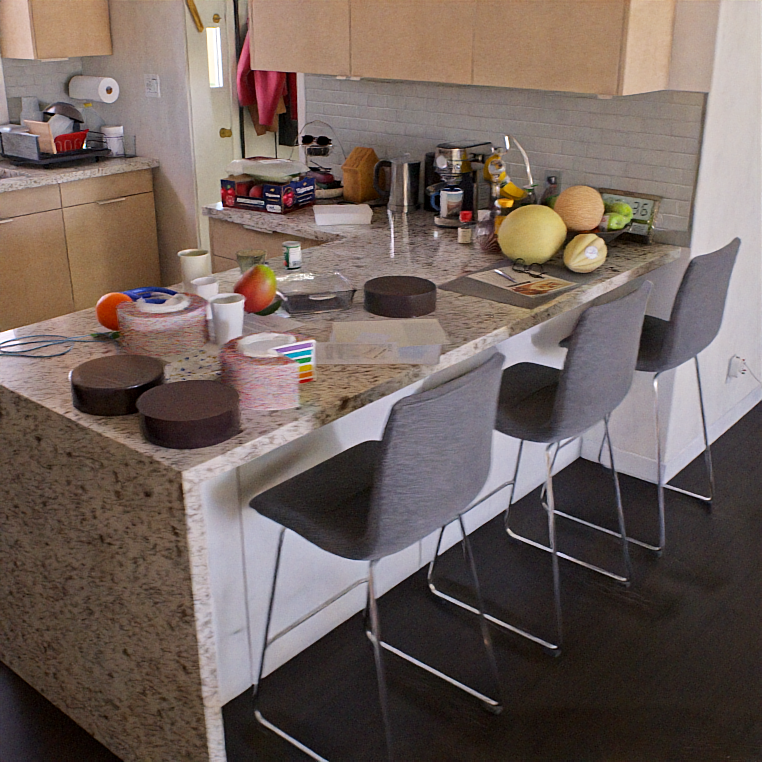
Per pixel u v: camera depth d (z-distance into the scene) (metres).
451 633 2.712
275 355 1.961
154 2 4.621
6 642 2.515
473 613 2.801
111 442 1.831
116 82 4.946
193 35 4.570
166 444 1.776
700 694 2.468
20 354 2.239
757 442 3.876
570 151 3.390
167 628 1.905
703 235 3.259
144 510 1.825
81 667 2.241
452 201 3.434
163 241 5.140
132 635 2.016
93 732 2.312
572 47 2.926
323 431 2.468
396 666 2.577
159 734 2.075
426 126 3.770
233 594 2.352
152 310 2.226
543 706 2.430
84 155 4.772
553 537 2.537
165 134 4.863
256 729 2.351
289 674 2.545
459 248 3.197
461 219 3.223
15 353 2.256
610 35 2.835
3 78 4.827
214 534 2.246
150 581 1.893
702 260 2.757
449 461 1.930
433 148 3.779
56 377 2.114
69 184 4.619
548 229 2.890
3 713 2.394
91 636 2.152
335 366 2.180
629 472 3.621
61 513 2.066
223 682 2.406
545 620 2.768
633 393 3.524
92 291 4.878
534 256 2.927
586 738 2.323
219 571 2.291
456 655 2.621
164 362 2.201
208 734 1.930
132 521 1.869
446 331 2.408
